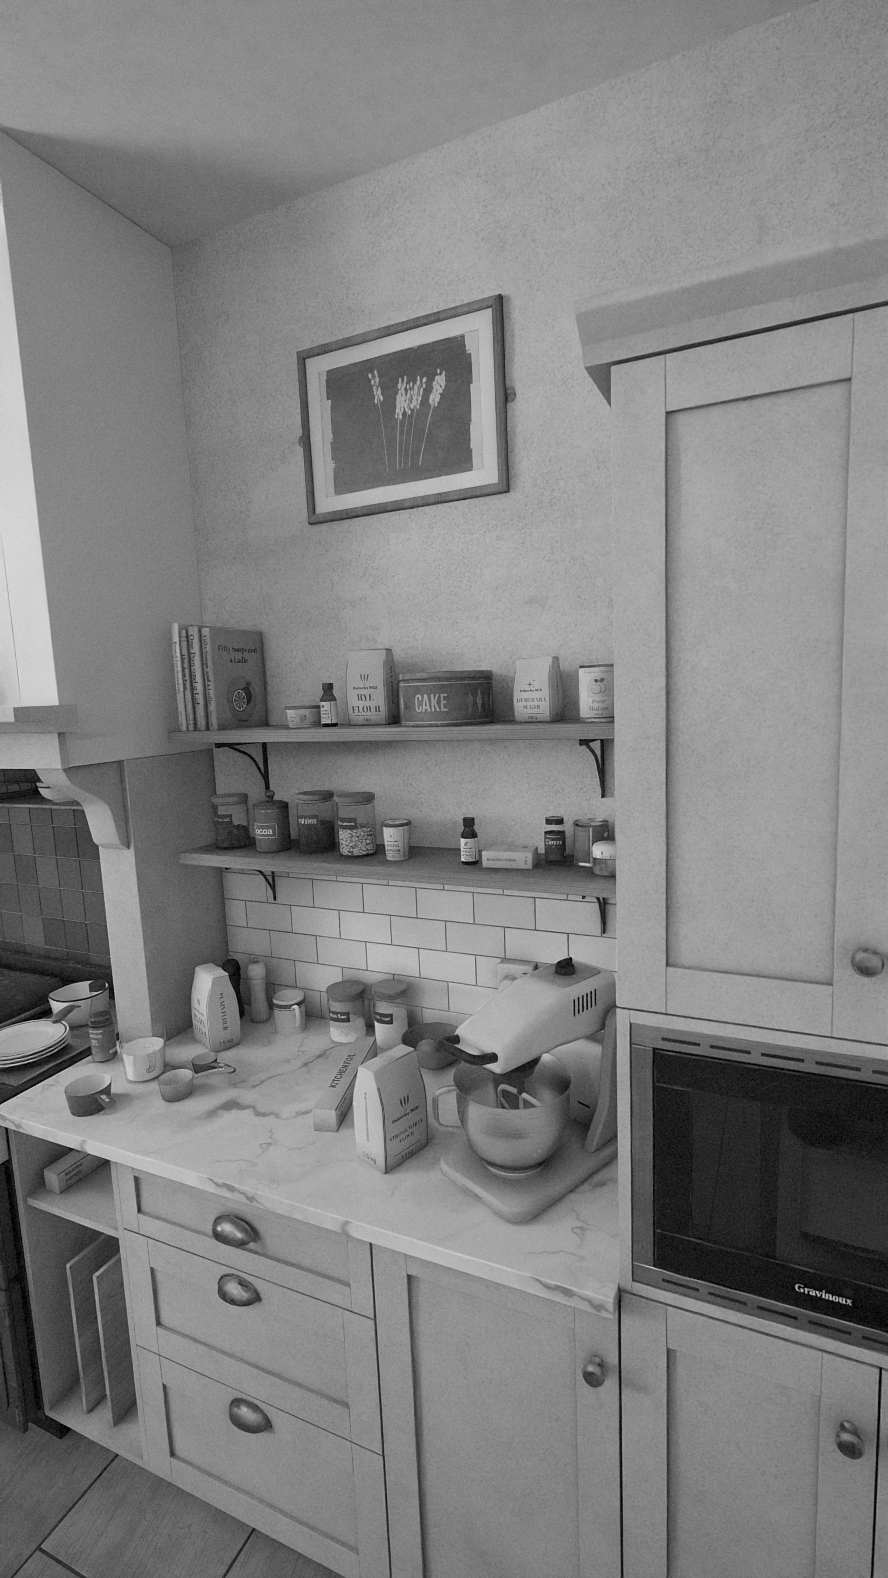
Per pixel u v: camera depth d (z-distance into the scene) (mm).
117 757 1734
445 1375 1237
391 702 1672
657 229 1397
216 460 1886
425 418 1631
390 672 1669
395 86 1389
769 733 894
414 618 1718
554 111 1443
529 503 1570
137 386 1767
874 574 820
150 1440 1585
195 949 1976
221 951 2067
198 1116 1547
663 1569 1107
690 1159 1005
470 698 1501
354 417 1702
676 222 1383
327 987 1863
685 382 872
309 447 1753
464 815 1735
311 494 1766
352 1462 1345
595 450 1499
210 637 1725
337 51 1308
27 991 2083
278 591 1864
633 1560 1126
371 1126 1334
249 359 1805
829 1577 1002
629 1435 1099
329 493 1756
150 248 1794
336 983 1885
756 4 1251
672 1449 1082
